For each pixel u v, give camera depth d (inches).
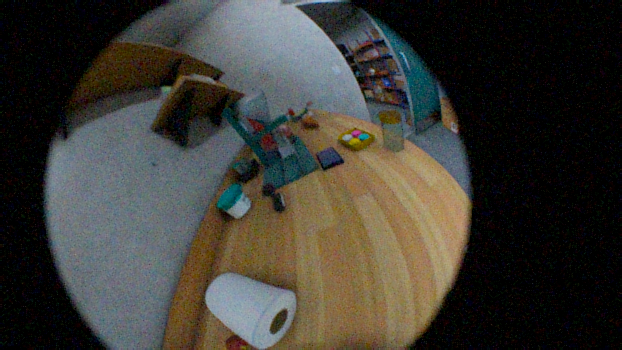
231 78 31.20
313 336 3.02
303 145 17.21
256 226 12.36
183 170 15.09
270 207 13.02
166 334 3.78
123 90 5.81
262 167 22.18
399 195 4.44
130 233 6.84
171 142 14.44
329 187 9.51
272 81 31.40
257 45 20.69
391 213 4.48
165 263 8.68
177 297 7.21
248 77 30.88
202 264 11.34
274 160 20.12
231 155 27.55
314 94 32.26
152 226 9.15
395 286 2.11
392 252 3.33
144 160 10.16
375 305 2.30
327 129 16.50
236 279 5.87
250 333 2.69
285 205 11.74
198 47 19.14
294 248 8.06
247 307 3.70
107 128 5.21
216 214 16.28
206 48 20.25
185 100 11.34
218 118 25.72
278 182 14.72
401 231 3.43
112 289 2.79
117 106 5.88
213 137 24.20
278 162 18.58
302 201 10.63
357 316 2.55
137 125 9.47
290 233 9.20
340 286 4.39
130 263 5.66
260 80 31.52
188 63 12.91
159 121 11.02
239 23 12.00
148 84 10.01
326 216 8.04
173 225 11.28
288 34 15.42
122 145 7.50
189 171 15.96
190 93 10.72
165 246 9.52
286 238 9.11
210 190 18.20
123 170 7.54
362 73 52.63
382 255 3.73
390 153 6.25
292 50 20.88
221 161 23.44
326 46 15.83
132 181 8.39
